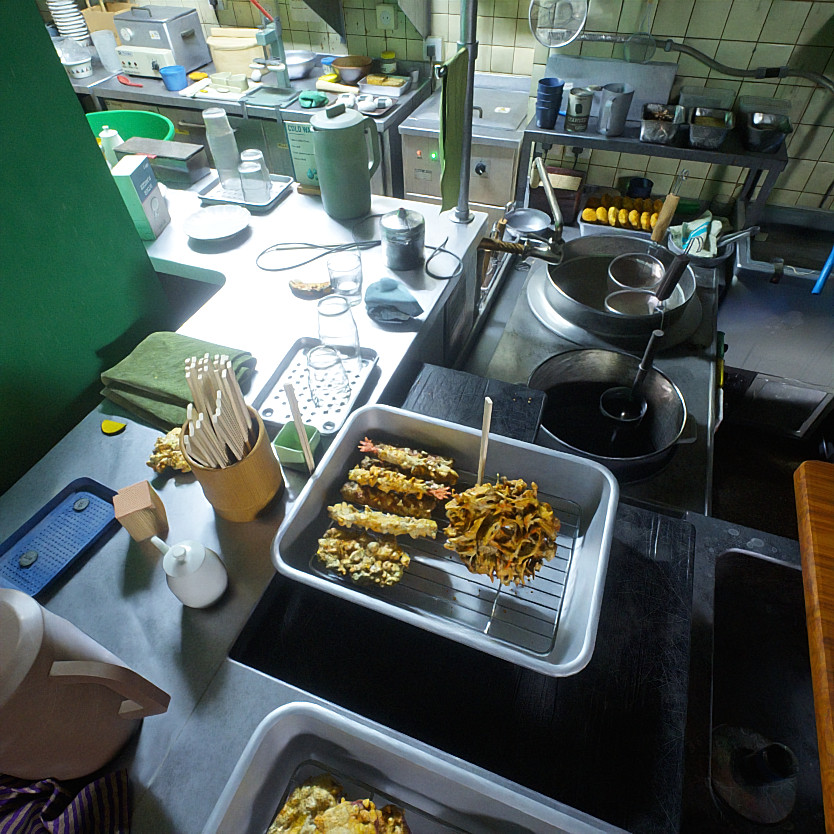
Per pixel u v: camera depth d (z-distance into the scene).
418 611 0.665
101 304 0.950
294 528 0.697
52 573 0.689
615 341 1.373
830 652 0.433
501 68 2.355
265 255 1.190
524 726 0.598
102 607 0.660
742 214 1.771
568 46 1.730
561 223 1.234
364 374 0.915
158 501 0.727
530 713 0.606
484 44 2.316
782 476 1.915
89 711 0.486
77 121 0.829
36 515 0.735
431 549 0.744
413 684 0.630
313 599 0.701
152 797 0.529
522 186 1.833
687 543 0.742
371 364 0.932
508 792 0.459
